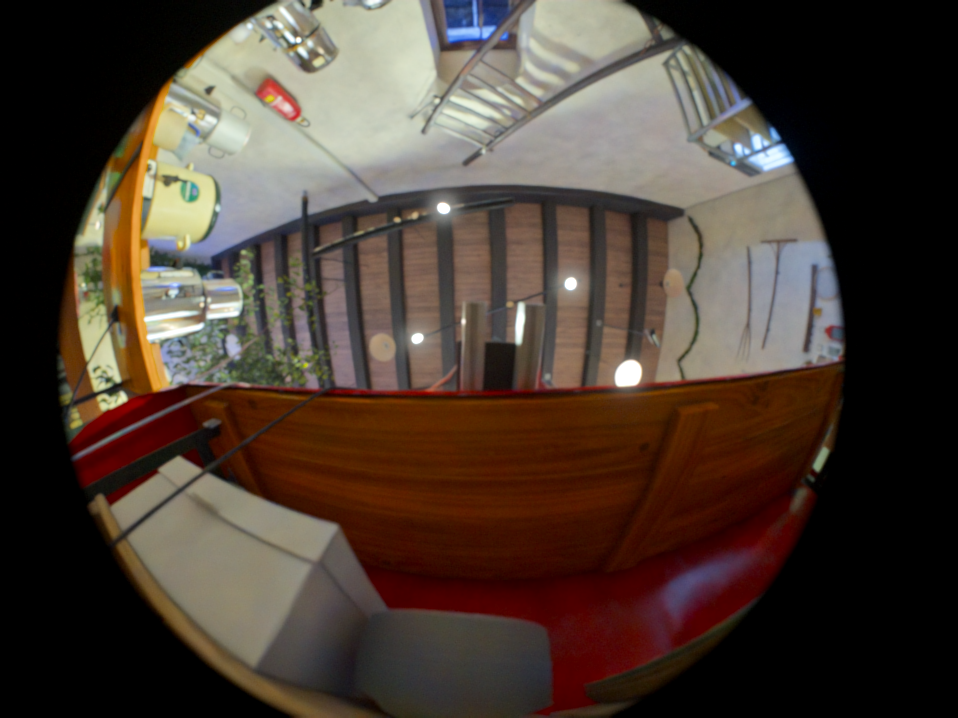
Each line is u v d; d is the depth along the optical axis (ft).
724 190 5.244
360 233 9.049
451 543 1.213
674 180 6.285
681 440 0.795
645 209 9.355
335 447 1.098
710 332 8.171
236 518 0.398
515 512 1.081
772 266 4.082
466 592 1.261
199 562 0.248
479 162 7.969
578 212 11.054
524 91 3.548
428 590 1.280
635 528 0.968
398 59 2.856
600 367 13.241
